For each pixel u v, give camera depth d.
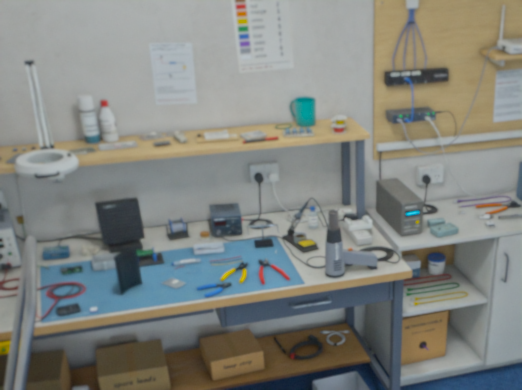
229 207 3.067
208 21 2.810
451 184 3.521
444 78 3.192
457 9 3.093
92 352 3.341
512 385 3.610
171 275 2.772
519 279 3.418
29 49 2.660
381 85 3.149
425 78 3.164
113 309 2.565
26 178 2.876
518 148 3.543
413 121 3.192
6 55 2.646
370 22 3.012
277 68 2.981
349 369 3.687
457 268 3.689
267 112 3.058
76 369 3.268
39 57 2.683
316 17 2.933
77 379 3.208
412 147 3.317
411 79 3.145
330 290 2.825
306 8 2.903
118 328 3.324
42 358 3.075
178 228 3.002
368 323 3.700
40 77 2.717
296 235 2.998
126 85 2.827
